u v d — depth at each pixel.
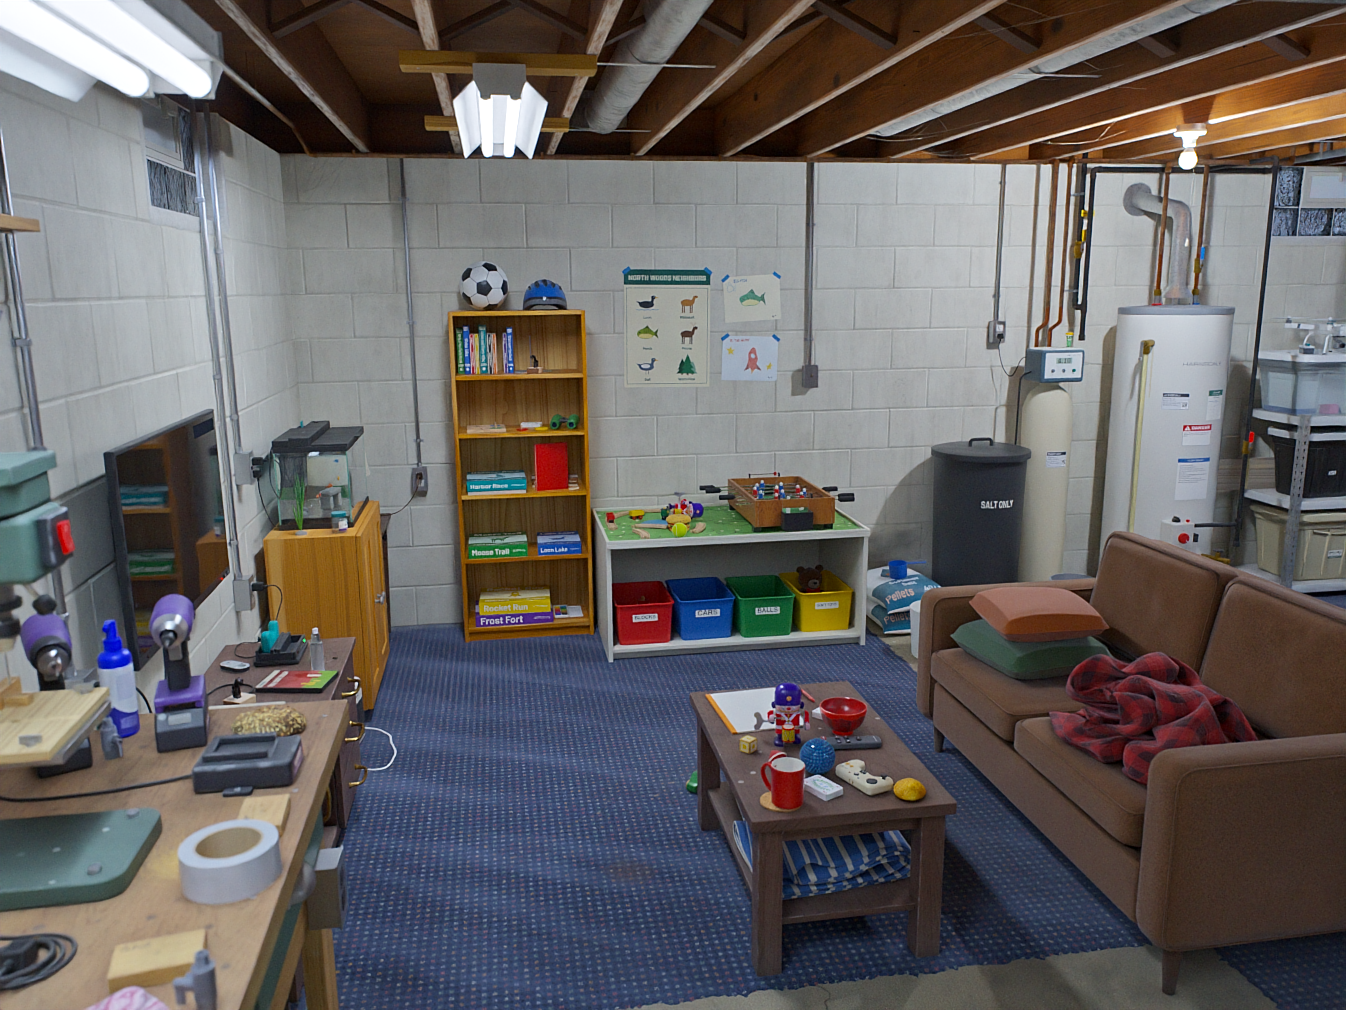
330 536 3.822
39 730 1.265
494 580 5.152
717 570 5.311
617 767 3.605
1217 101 3.922
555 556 4.882
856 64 3.064
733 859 3.020
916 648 4.625
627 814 3.283
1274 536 5.571
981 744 3.227
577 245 4.912
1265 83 3.677
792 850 2.607
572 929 2.697
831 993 2.450
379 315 4.827
